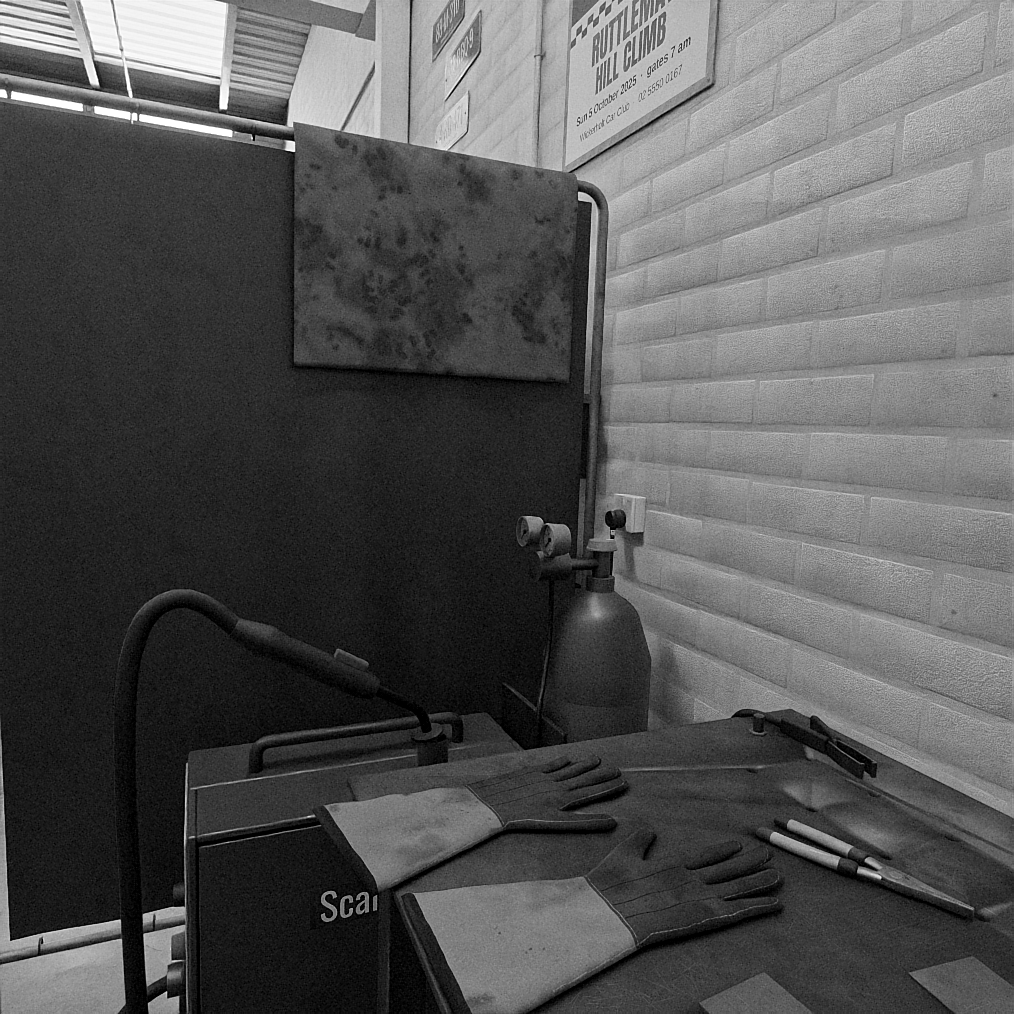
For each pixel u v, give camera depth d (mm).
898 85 996
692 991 567
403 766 1200
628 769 933
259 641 844
